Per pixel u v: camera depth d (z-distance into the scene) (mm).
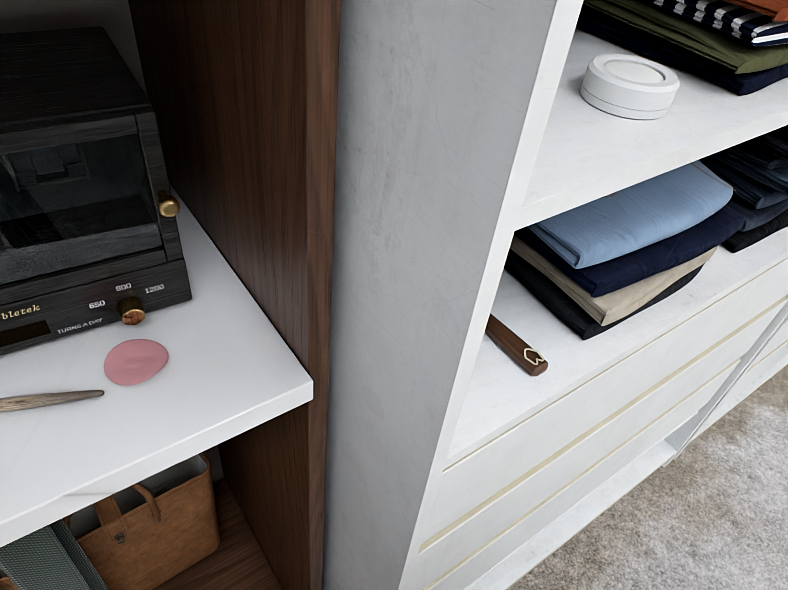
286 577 1071
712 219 703
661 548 1399
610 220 619
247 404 514
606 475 1152
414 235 395
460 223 349
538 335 659
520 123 282
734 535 1444
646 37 544
